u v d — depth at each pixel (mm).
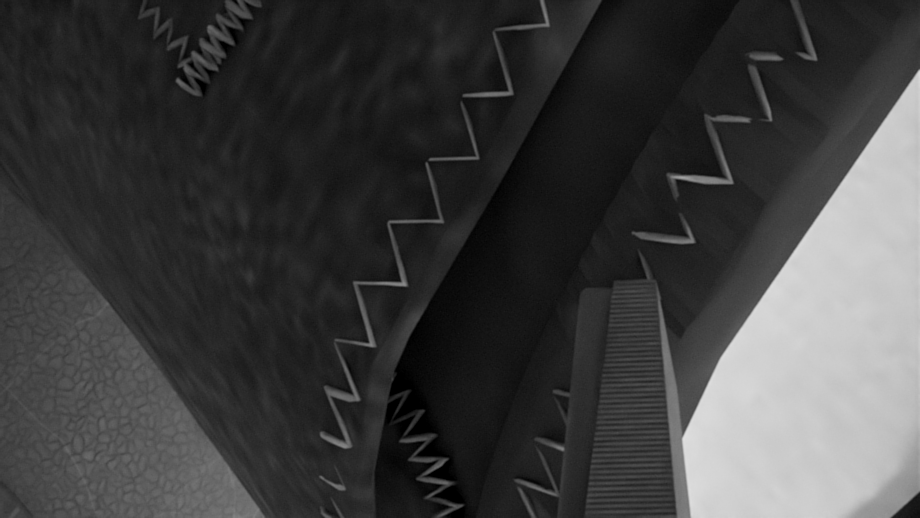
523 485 140
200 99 148
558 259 135
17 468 368
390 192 138
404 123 137
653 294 116
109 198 165
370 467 146
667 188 126
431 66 135
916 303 265
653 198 127
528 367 137
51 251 364
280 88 143
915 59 122
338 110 140
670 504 104
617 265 130
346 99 140
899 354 263
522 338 139
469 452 147
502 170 133
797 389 260
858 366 262
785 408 258
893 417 259
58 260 365
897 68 121
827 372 261
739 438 254
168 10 150
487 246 140
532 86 131
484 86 133
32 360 366
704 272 125
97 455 374
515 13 131
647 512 103
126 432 376
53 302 366
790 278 265
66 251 198
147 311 172
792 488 252
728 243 124
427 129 136
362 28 139
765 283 129
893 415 259
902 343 263
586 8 129
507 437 141
